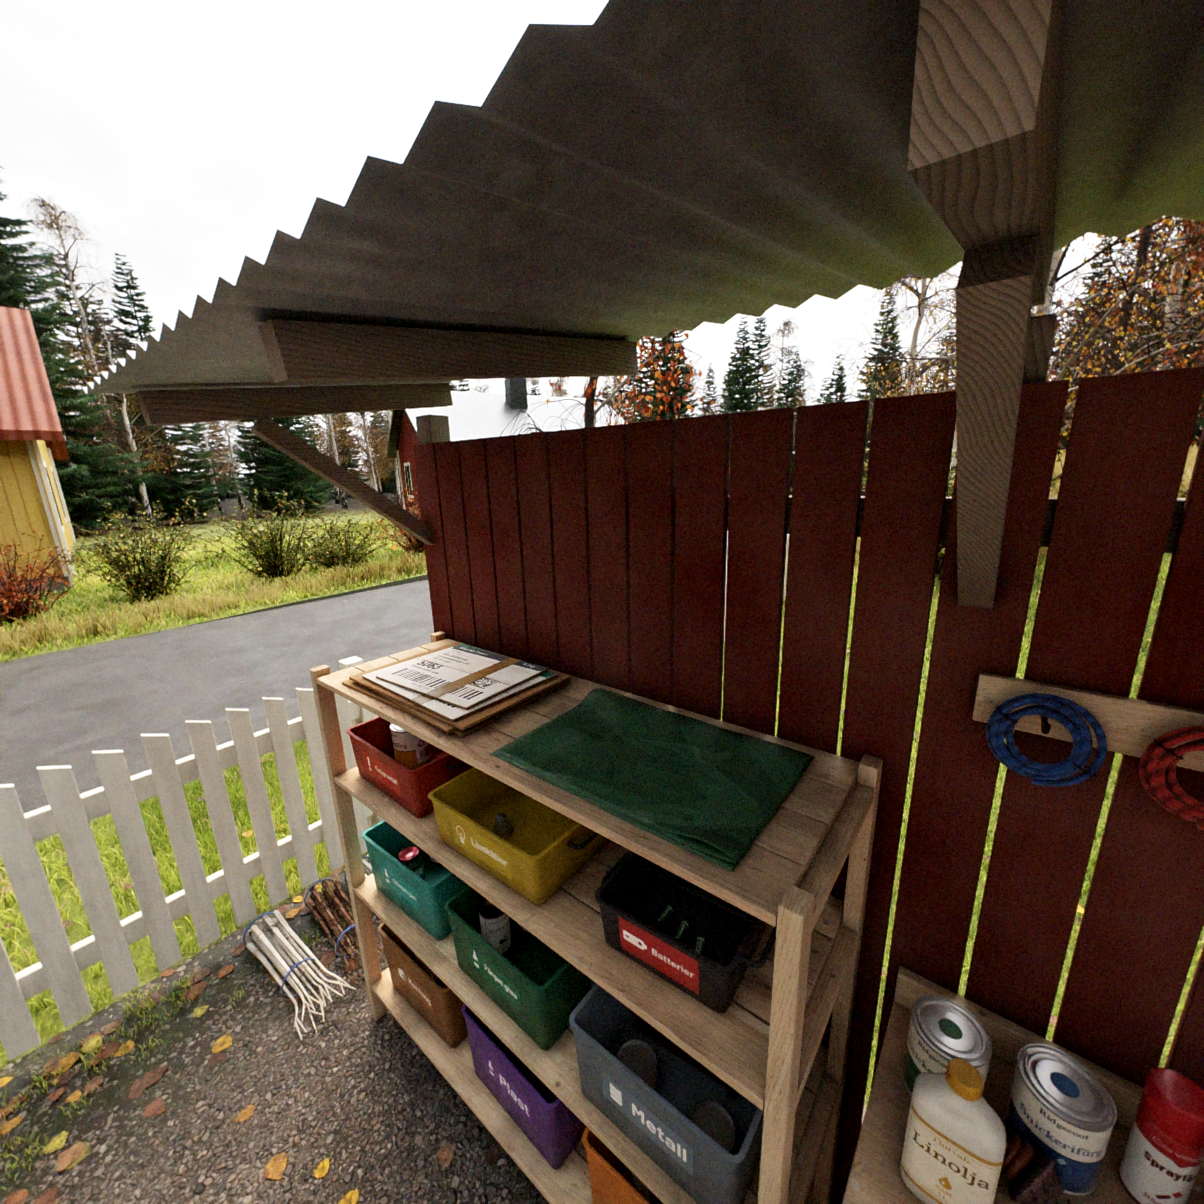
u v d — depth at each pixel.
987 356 0.426
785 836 0.781
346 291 0.590
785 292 0.921
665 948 0.867
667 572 1.160
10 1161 1.435
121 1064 1.668
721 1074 0.762
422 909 1.446
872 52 0.271
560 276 0.630
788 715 1.048
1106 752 0.706
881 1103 0.848
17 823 1.574
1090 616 0.727
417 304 0.719
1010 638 0.790
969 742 0.854
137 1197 1.356
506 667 1.375
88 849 1.710
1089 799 0.771
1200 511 0.642
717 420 1.012
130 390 1.141
